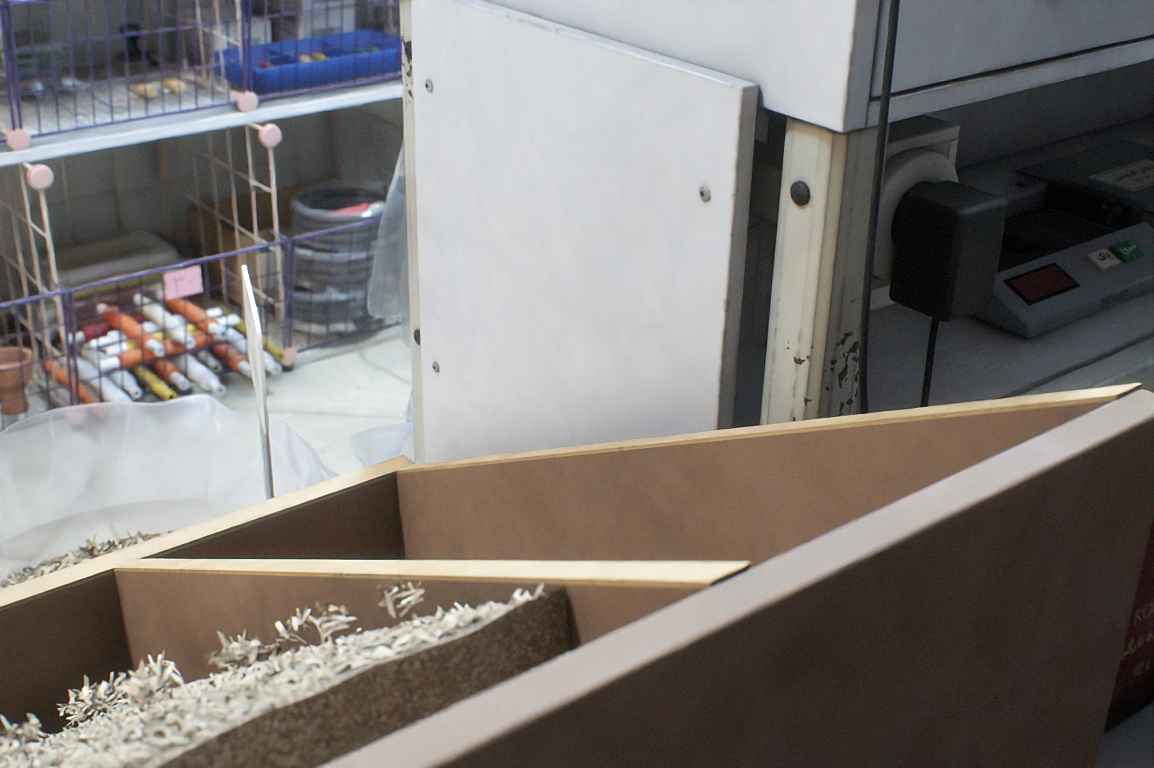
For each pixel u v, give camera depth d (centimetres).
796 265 69.7
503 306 88.1
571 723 35.5
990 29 68.6
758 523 67.7
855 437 61.2
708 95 69.0
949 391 89.9
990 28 68.6
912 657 44.9
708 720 39.2
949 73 67.9
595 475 77.4
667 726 38.1
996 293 97.5
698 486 70.6
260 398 99.8
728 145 68.8
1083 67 74.7
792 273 70.1
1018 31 70.1
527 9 80.5
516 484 84.1
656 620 38.1
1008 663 49.3
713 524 70.4
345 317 241.6
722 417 75.0
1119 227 109.4
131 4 243.9
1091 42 74.3
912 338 97.0
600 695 35.8
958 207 73.0
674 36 71.7
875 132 66.7
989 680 48.8
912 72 66.2
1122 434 48.4
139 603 82.8
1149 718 150.1
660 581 41.4
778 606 39.3
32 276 238.3
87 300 239.5
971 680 48.0
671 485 72.3
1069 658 52.2
